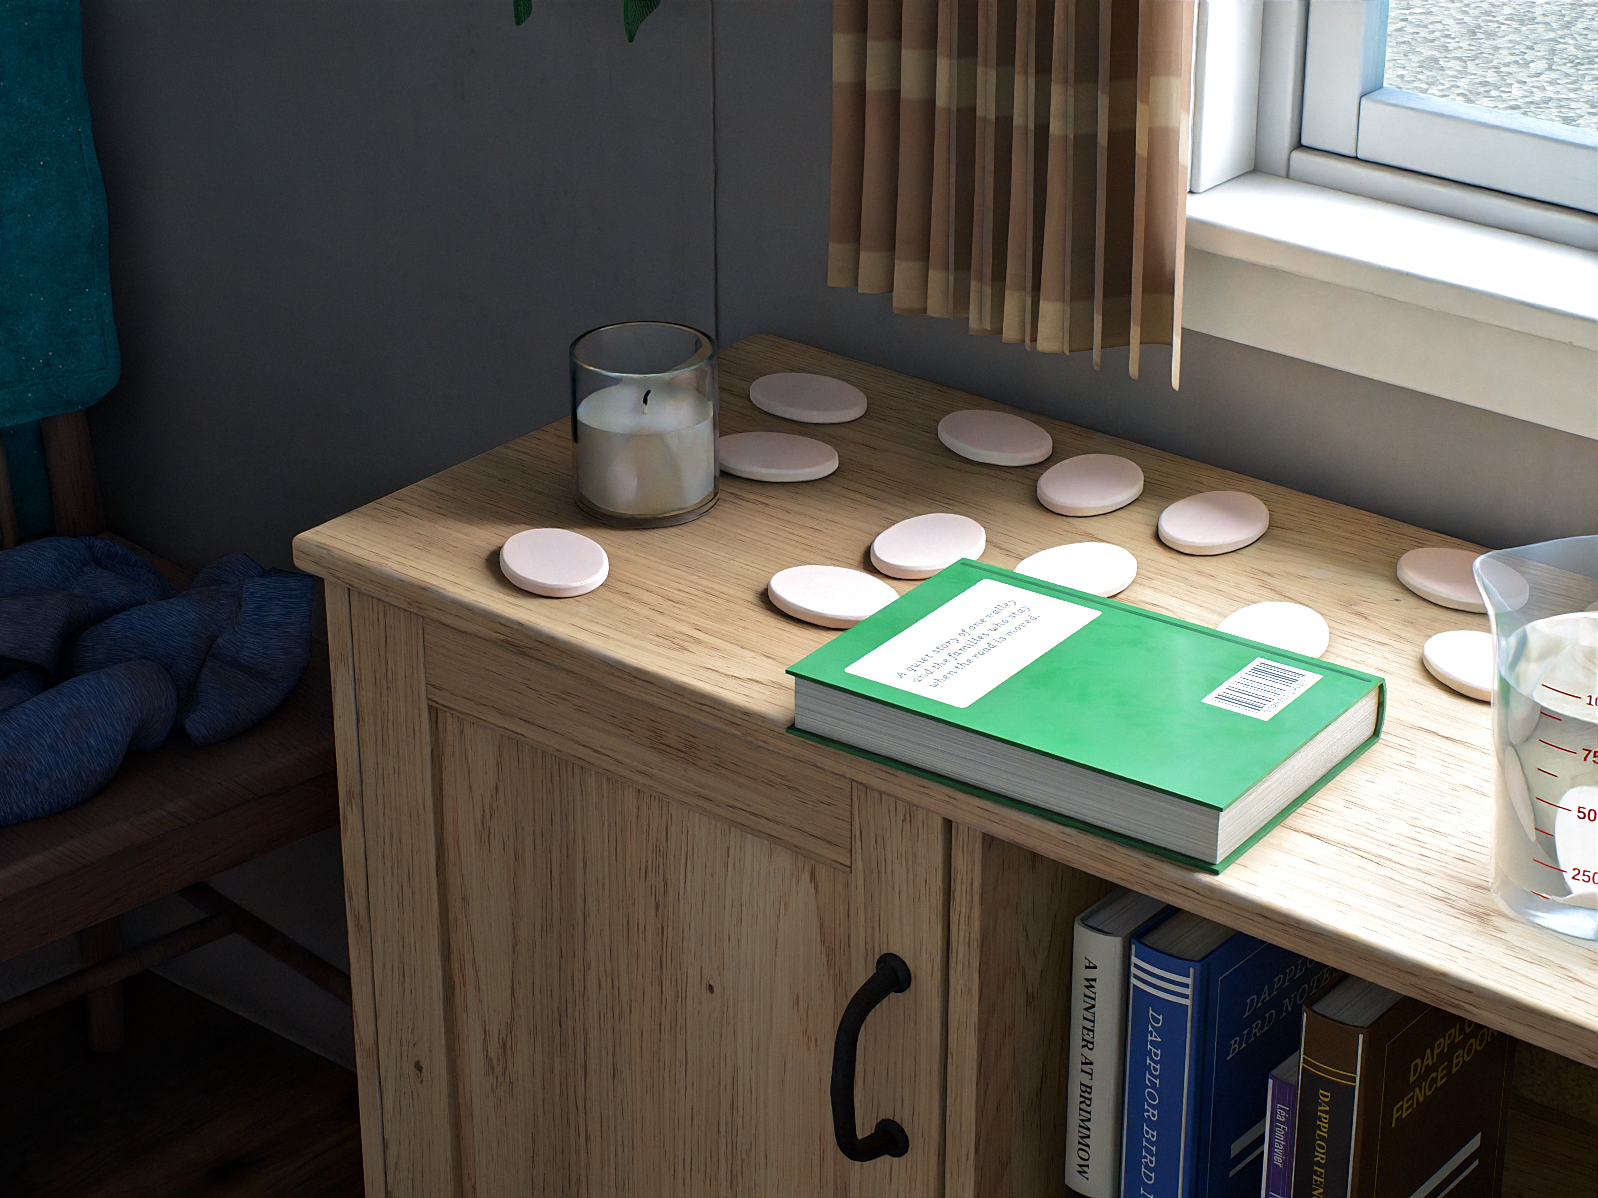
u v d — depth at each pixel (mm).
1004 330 1912
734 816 1745
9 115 2386
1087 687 1640
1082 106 1842
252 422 2522
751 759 1723
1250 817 1569
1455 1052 1680
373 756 1916
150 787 2178
